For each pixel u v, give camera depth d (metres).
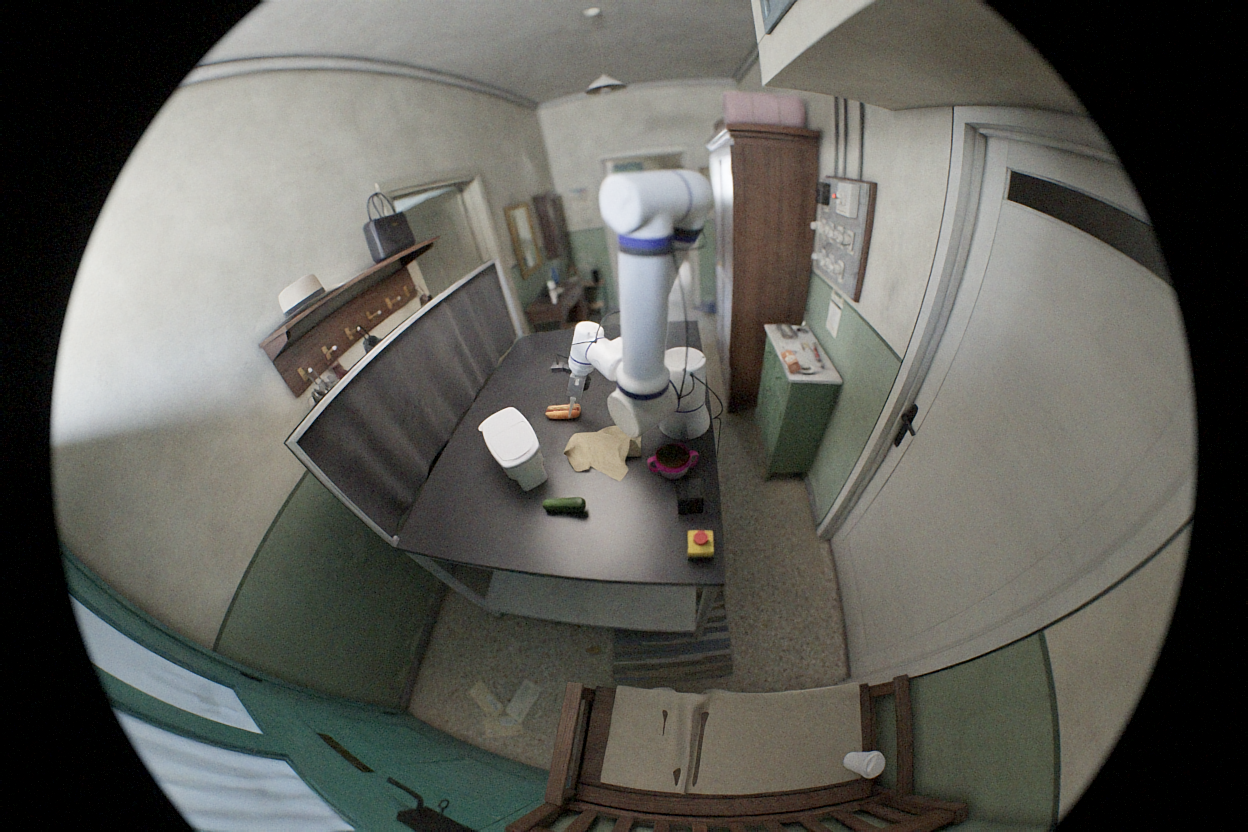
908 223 0.666
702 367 1.006
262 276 0.620
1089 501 0.201
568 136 2.646
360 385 0.892
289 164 0.531
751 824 0.501
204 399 0.479
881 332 0.998
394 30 0.417
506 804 0.572
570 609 1.431
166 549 0.304
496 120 1.801
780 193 1.323
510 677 1.394
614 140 2.661
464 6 0.452
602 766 0.779
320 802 0.209
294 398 0.868
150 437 0.277
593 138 2.656
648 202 0.483
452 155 1.479
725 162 1.406
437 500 1.133
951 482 0.710
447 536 1.010
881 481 1.159
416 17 0.399
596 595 1.468
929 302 0.677
